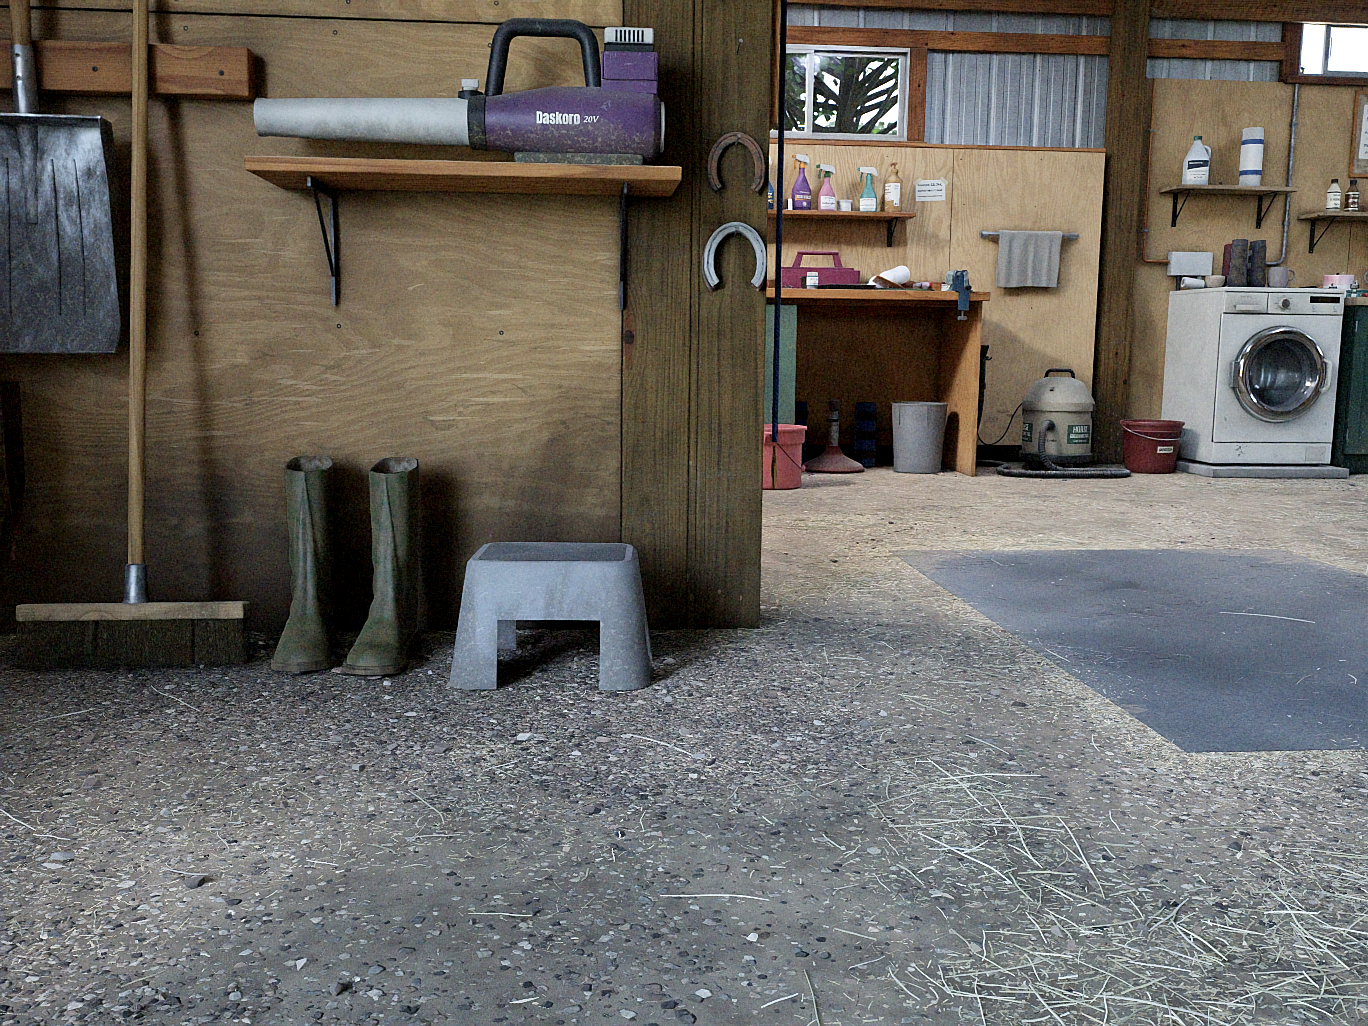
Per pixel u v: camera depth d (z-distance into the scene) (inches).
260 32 93.87
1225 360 230.36
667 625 103.07
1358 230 255.69
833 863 57.34
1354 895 54.67
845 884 55.13
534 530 101.00
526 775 68.67
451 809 63.52
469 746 73.41
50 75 90.89
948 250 243.83
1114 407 251.26
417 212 96.72
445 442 99.37
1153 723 79.01
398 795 65.39
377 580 91.90
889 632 103.74
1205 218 252.44
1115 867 57.25
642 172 87.47
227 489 98.34
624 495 101.23
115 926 50.46
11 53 89.14
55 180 91.12
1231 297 228.63
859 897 53.85
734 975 47.10
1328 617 110.97
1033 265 243.09
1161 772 69.61
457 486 99.94
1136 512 181.04
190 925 50.61
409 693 84.13
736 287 99.72
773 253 240.84
